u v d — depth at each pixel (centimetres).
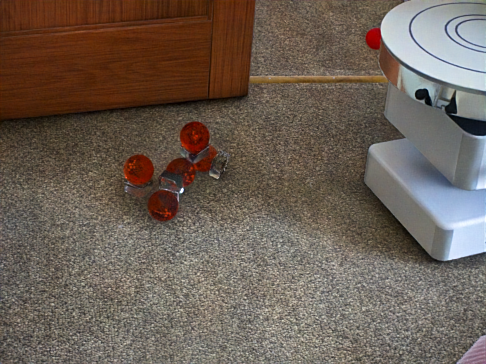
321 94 332.0
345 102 329.3
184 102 323.9
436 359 247.1
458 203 273.6
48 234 273.0
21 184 288.3
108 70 309.6
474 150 257.0
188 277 263.7
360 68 345.4
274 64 344.1
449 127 261.3
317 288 263.4
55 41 300.7
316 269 268.8
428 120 268.6
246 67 321.3
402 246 277.7
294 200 290.0
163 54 311.7
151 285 260.7
